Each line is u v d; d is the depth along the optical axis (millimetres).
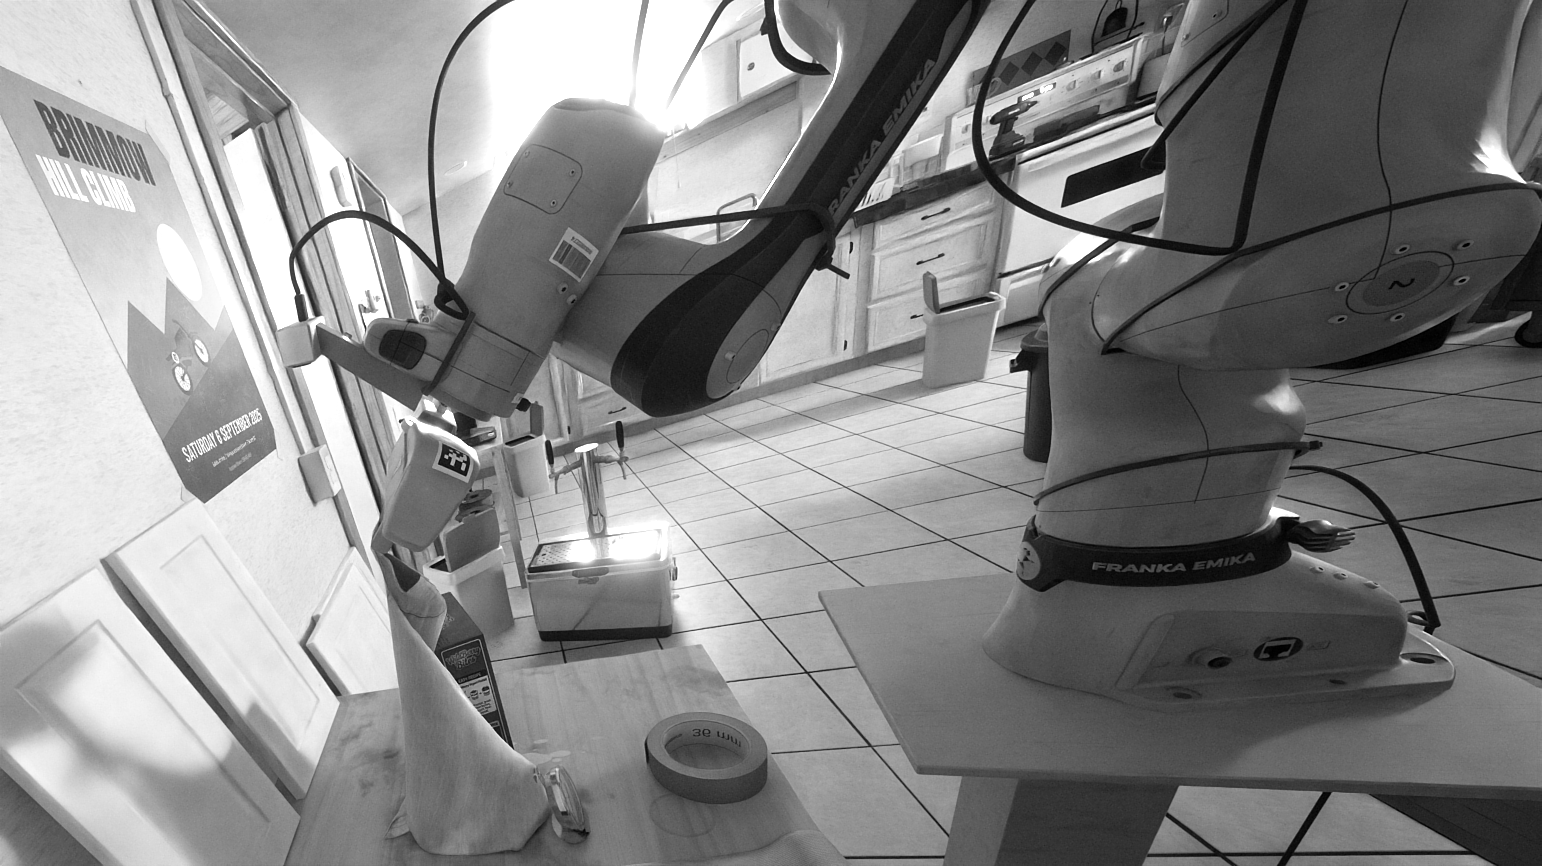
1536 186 270
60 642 530
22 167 637
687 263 335
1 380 555
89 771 505
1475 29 277
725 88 3172
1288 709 422
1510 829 822
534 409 3620
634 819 565
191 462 849
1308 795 941
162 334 840
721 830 522
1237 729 422
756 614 1856
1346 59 295
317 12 1397
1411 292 287
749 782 530
